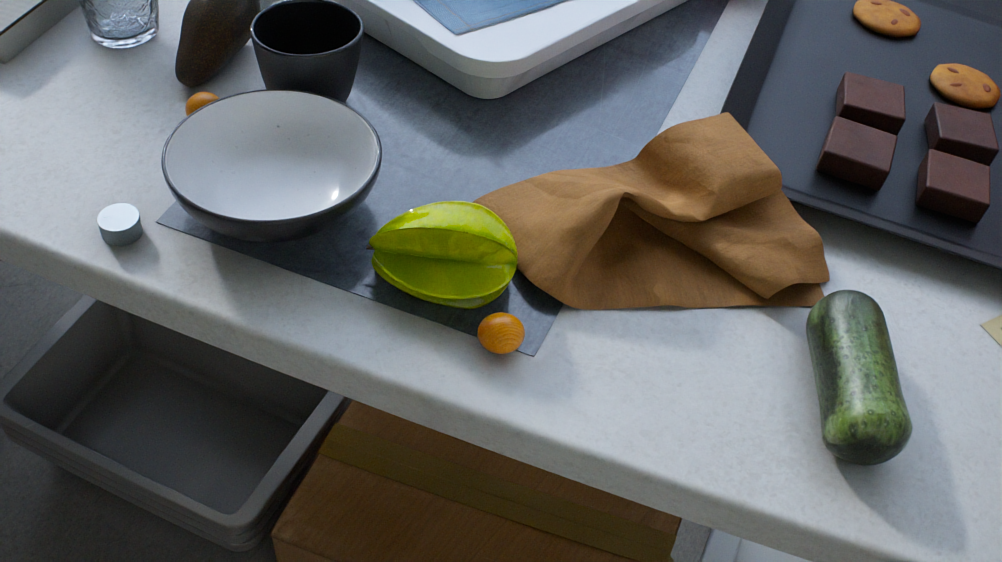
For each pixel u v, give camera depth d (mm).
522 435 657
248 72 869
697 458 651
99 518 1334
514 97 876
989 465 666
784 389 695
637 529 1141
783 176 834
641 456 648
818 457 659
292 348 683
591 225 715
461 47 909
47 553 1289
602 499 1164
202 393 1422
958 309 762
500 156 824
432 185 794
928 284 776
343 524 1110
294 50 840
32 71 847
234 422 1396
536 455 668
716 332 723
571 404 670
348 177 766
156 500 1193
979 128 871
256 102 775
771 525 632
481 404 664
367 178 747
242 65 875
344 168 773
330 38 834
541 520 1139
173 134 729
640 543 1132
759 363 708
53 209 741
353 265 731
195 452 1357
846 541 620
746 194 759
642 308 732
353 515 1119
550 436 653
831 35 989
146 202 755
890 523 629
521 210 754
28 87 833
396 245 690
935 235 804
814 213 817
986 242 808
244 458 1360
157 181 770
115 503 1353
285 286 714
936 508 639
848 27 1003
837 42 981
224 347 715
